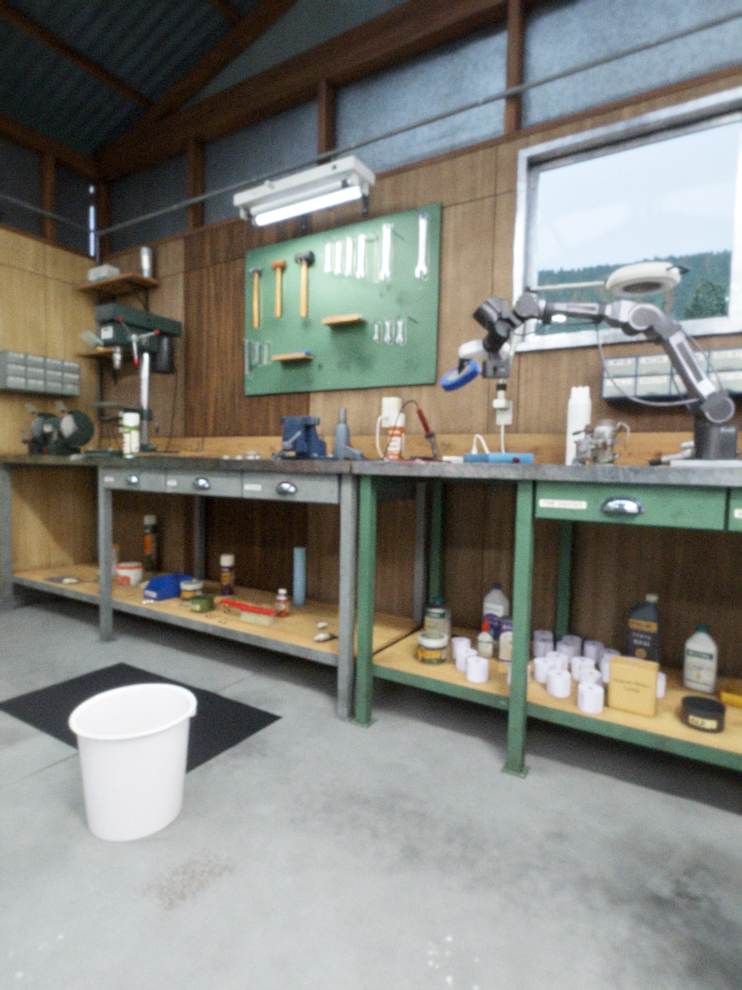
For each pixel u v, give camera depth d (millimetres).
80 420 2931
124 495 3453
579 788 1480
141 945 973
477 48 2234
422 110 2372
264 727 1776
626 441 1907
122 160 3326
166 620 2381
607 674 1711
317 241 2571
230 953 961
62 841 1232
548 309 1351
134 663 2317
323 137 2551
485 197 2159
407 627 2246
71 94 3080
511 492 2149
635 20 1932
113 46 2861
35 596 3255
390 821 1326
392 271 2369
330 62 2509
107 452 2646
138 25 2792
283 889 1107
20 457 2834
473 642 2072
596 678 1601
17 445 3128
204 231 2984
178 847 1221
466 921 1039
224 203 3012
